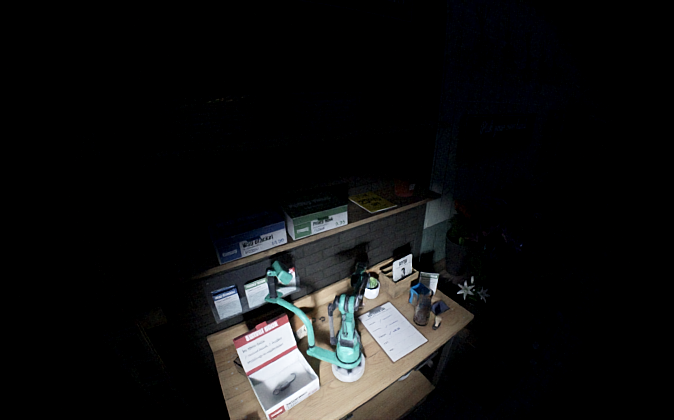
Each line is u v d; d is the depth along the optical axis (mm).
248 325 1159
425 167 1508
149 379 921
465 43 1346
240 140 725
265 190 1011
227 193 932
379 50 1068
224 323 1116
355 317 1307
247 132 738
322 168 1121
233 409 870
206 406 1225
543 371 1733
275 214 887
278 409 842
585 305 2299
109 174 698
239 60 797
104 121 643
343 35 958
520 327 1343
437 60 1268
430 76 1283
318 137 796
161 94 709
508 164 2154
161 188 801
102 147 663
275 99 909
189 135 629
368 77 1087
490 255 1653
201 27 701
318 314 1327
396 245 1625
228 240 750
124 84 642
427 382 1603
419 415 1564
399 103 981
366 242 1455
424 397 1519
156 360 896
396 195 1274
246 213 898
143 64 652
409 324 1251
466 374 1651
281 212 961
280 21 818
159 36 647
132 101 671
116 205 736
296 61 900
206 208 908
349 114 868
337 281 1435
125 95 654
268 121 924
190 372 1099
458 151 1649
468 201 1662
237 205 969
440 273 1855
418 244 1758
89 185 671
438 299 1408
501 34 1505
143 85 673
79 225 599
